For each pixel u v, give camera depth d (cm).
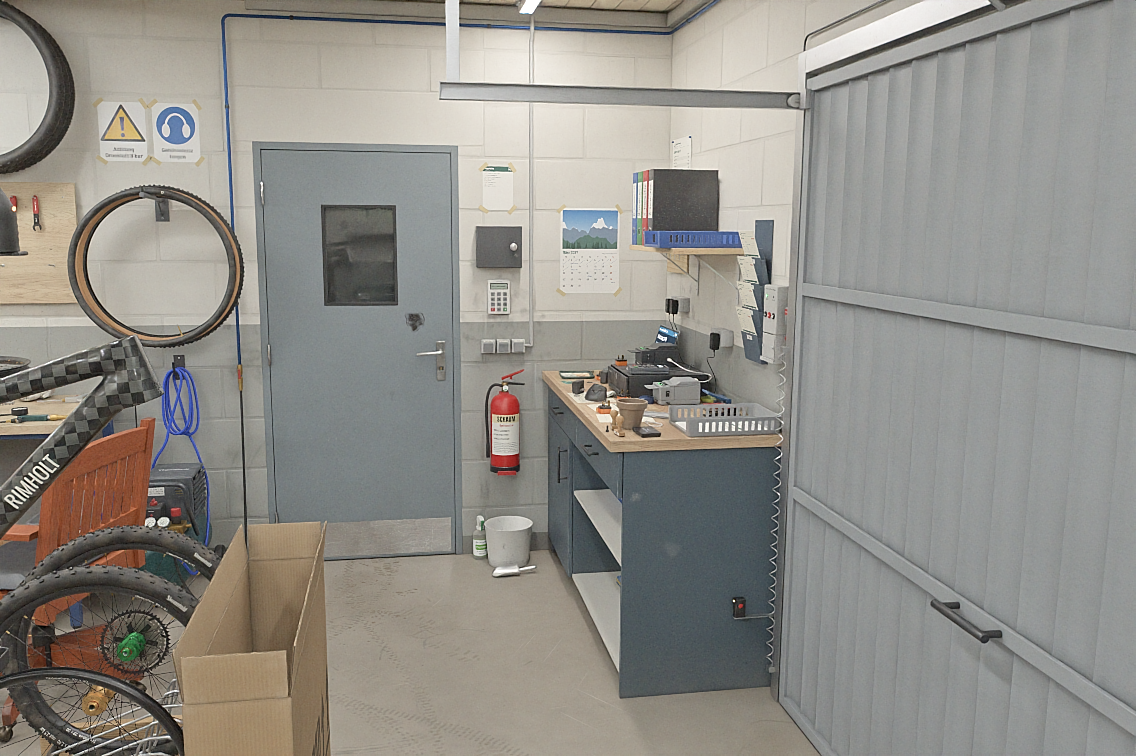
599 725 318.8
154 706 222.4
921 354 239.9
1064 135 186.8
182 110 427.6
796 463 315.7
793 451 315.9
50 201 420.6
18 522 443.7
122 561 346.9
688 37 434.8
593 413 366.9
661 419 356.4
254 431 455.7
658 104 294.7
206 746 177.9
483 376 470.6
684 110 443.1
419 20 439.0
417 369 464.8
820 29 295.9
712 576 335.5
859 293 268.1
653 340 482.7
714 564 334.9
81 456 308.2
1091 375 181.4
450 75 285.5
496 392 473.0
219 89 429.0
